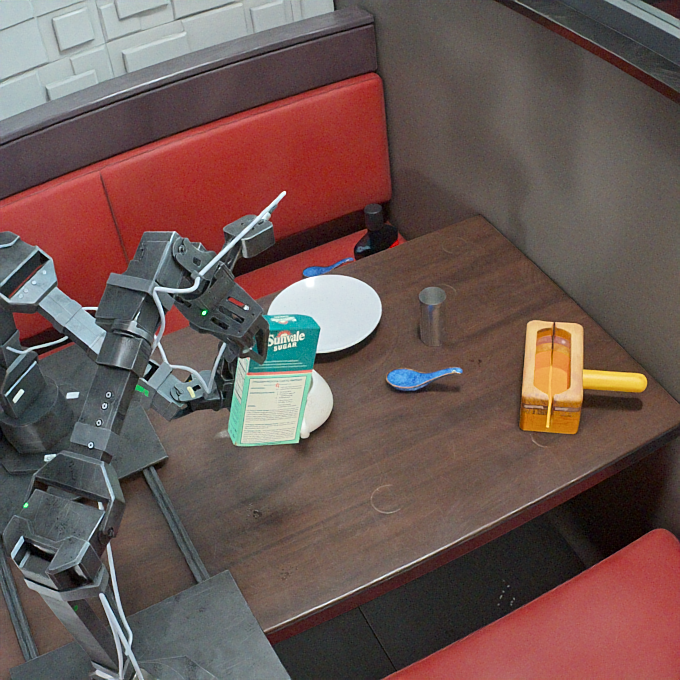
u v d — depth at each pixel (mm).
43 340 2108
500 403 1447
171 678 1016
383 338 1596
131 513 1354
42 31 1848
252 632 1147
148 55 1997
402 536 1273
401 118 2052
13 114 1933
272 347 1043
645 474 1594
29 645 1156
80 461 797
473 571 2033
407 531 1278
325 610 1203
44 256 1174
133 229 1973
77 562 732
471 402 1456
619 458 1335
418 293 1679
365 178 2189
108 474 792
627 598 1436
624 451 1339
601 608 1429
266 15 2073
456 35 1639
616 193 1360
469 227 1821
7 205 1795
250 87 1923
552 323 1454
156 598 1231
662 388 1427
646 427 1369
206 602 1190
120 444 1432
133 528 1331
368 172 2182
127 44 1974
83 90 1817
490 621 1925
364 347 1583
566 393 1332
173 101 1857
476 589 1995
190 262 890
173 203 1980
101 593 763
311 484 1364
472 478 1338
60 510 780
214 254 926
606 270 1478
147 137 1883
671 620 1387
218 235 2093
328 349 1547
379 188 2235
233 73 1881
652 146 1220
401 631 1935
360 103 2043
